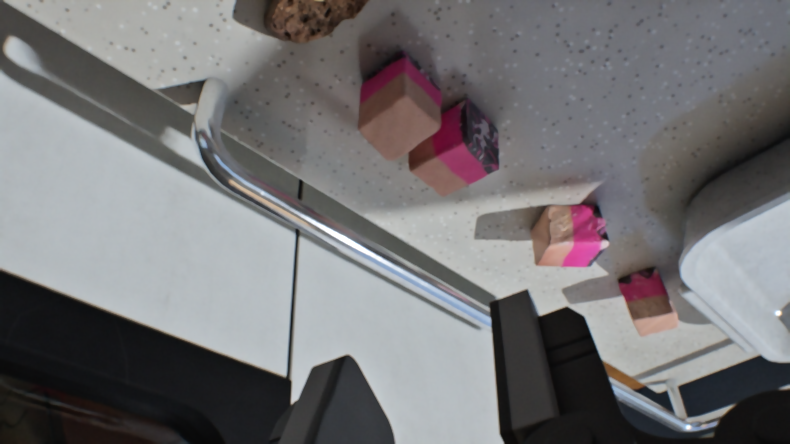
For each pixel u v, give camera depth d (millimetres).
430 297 315
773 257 379
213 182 429
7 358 280
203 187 419
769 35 256
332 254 488
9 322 276
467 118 270
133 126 398
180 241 381
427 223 348
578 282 402
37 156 334
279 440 98
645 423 2221
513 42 256
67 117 362
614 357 493
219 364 353
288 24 230
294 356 405
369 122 244
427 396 487
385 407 445
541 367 76
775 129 300
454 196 331
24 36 366
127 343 317
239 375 360
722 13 247
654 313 378
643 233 363
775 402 52
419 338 518
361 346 459
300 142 296
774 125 297
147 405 326
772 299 421
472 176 280
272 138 293
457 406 510
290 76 265
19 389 1160
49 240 316
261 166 476
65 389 308
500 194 331
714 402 2071
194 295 369
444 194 291
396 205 335
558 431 60
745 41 258
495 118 289
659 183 329
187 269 375
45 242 314
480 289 639
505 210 342
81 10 235
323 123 287
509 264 383
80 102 375
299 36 234
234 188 246
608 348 479
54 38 383
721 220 297
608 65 266
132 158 385
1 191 308
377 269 294
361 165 310
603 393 72
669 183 329
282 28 231
